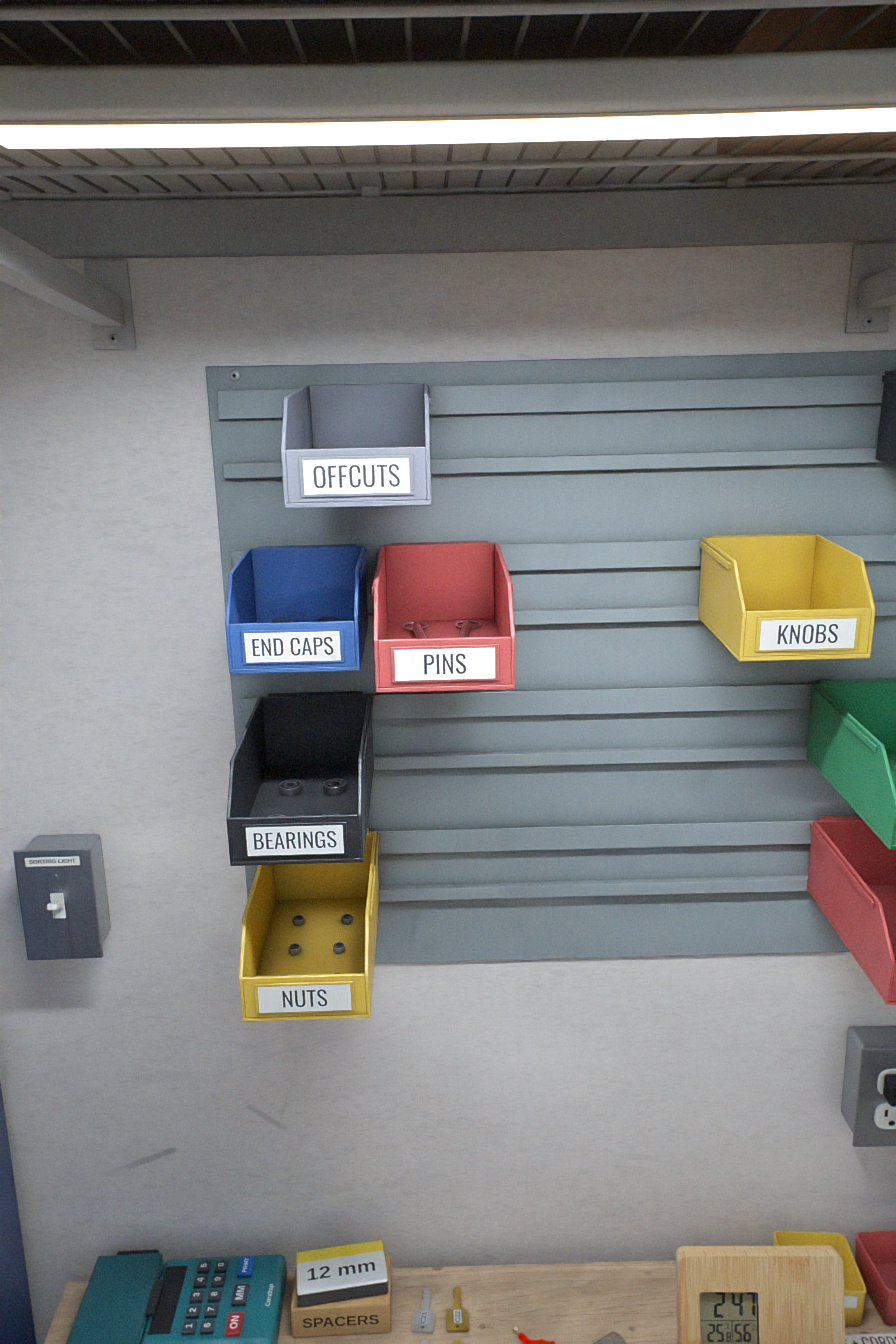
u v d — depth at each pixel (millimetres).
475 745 1031
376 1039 1123
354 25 473
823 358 938
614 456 948
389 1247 1195
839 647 857
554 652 1007
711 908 1083
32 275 706
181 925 1082
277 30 478
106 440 950
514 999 1113
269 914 1016
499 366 935
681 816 1055
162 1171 1162
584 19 464
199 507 968
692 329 933
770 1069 1141
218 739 1029
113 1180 1164
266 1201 1175
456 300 923
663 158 774
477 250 895
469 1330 1101
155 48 502
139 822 1051
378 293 920
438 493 964
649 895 1078
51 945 1032
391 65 492
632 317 929
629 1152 1167
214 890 1072
